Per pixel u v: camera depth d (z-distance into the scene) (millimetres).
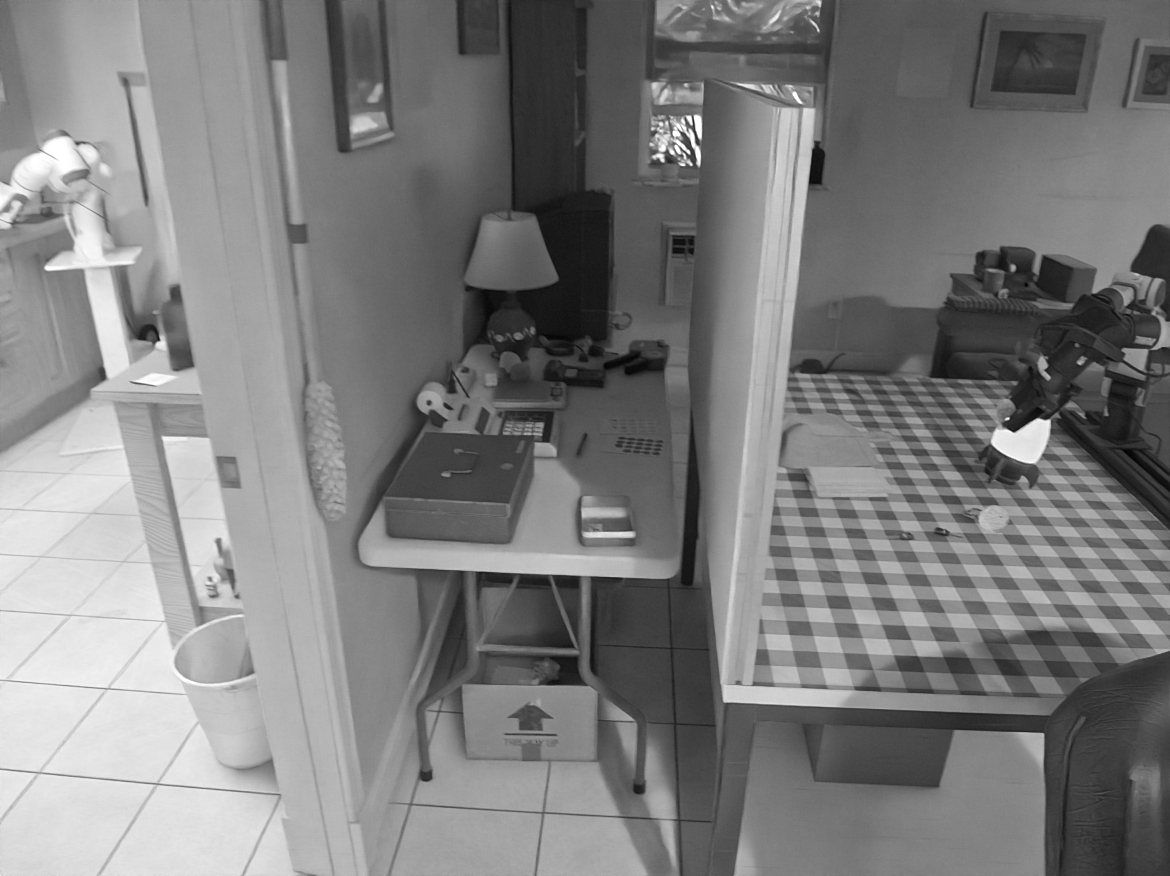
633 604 2670
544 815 1919
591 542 1581
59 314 3872
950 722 1271
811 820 1622
